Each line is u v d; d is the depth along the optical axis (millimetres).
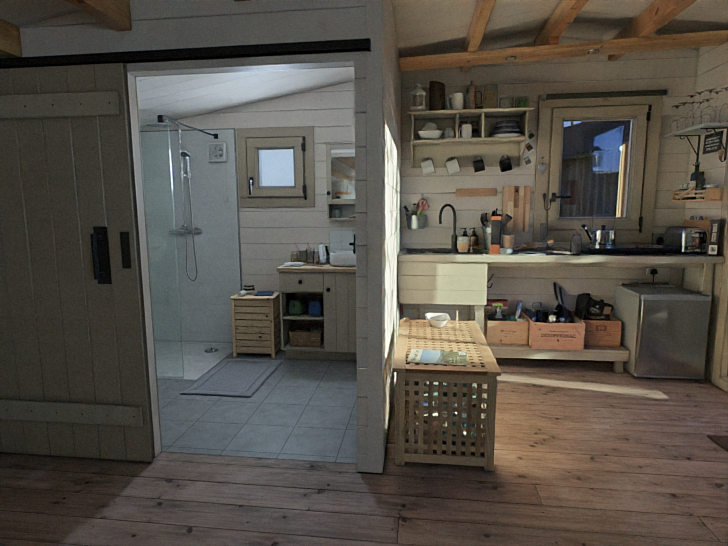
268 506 1975
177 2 2033
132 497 2044
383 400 2237
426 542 1755
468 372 2155
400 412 2241
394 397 3102
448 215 3935
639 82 3612
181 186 4192
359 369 2160
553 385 3289
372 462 2214
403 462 2275
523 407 2932
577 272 3866
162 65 2080
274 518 1899
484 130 3792
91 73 2075
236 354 3958
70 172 2154
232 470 2248
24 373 2333
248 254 4208
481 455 2254
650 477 2164
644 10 3031
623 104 3630
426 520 1879
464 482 2136
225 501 2011
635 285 3690
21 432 2386
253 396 3136
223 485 2127
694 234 3309
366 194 2044
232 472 2231
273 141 4001
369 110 1992
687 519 1872
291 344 3890
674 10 2699
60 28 2117
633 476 2173
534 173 3801
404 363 2262
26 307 2280
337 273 3691
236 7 2005
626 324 3533
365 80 1978
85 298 2235
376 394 2164
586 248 3412
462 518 1889
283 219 4122
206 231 4220
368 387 2164
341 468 2259
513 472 2213
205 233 4224
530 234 3871
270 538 1782
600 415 2811
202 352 4104
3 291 2286
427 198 3937
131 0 2057
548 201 3806
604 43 3152
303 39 1987
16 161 2180
